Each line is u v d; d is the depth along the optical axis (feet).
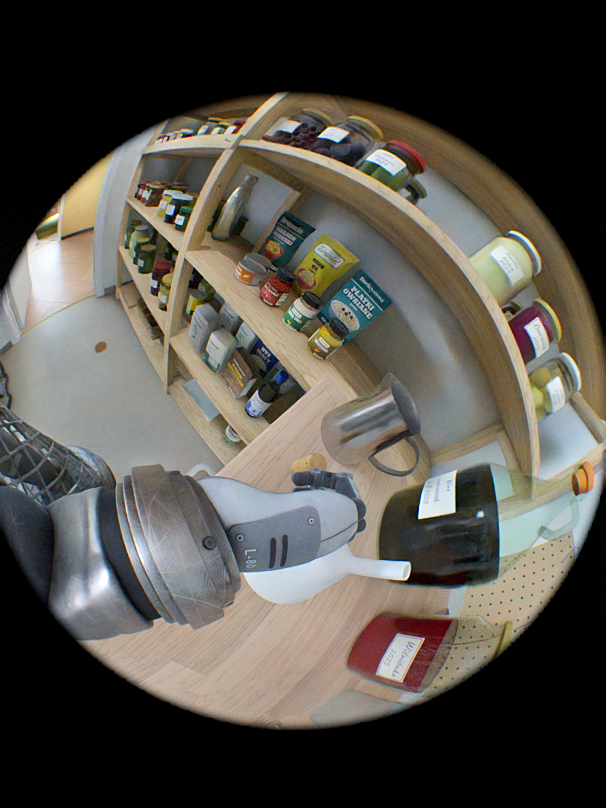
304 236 1.353
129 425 2.453
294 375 1.221
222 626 0.282
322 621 0.421
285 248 1.476
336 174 0.427
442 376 1.612
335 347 1.254
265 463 0.625
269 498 0.241
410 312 1.499
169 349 2.153
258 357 2.351
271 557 0.202
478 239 0.659
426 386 1.774
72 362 1.911
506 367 0.560
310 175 0.639
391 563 0.272
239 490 0.224
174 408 3.088
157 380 3.062
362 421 0.668
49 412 1.384
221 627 0.278
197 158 0.977
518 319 0.424
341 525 0.263
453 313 1.178
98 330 2.442
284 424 0.741
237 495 0.216
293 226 1.310
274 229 1.401
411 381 1.855
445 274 0.650
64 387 1.713
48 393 1.416
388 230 0.863
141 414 2.658
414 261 1.058
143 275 2.001
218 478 0.230
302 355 1.285
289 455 0.693
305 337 1.415
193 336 2.015
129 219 1.557
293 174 0.799
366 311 1.429
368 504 0.813
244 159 0.500
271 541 0.201
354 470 0.855
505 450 1.062
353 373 1.601
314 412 0.865
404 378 1.888
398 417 0.568
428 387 1.765
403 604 0.626
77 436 1.731
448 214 0.685
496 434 1.302
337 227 1.349
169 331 1.886
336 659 0.317
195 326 1.891
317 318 1.704
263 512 0.216
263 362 2.357
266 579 0.388
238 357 1.847
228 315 2.194
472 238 0.695
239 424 2.087
